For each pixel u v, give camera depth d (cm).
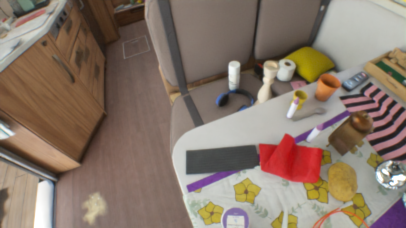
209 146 51.7
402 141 45.5
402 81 60.0
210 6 74.4
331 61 104.6
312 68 98.8
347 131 39.0
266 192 42.4
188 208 41.8
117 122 152.9
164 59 86.6
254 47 104.8
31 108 86.1
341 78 64.3
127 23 274.5
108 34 233.0
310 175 40.9
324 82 57.7
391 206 35.7
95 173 125.0
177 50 85.1
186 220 103.2
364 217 35.4
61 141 108.7
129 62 206.2
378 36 76.7
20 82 78.3
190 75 100.9
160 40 78.1
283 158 43.8
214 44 91.0
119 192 115.7
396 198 36.5
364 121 36.1
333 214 37.1
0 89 68.8
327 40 108.7
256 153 48.6
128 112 158.9
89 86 133.4
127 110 160.4
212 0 72.5
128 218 105.1
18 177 124.5
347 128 39.1
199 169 47.3
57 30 101.8
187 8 71.5
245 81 107.3
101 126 151.6
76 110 120.0
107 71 200.2
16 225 100.9
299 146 48.0
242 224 34.6
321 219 36.6
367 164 43.1
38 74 88.0
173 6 68.6
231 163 47.6
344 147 39.8
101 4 200.5
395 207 35.4
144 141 139.5
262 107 58.6
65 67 102.6
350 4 84.0
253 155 48.4
